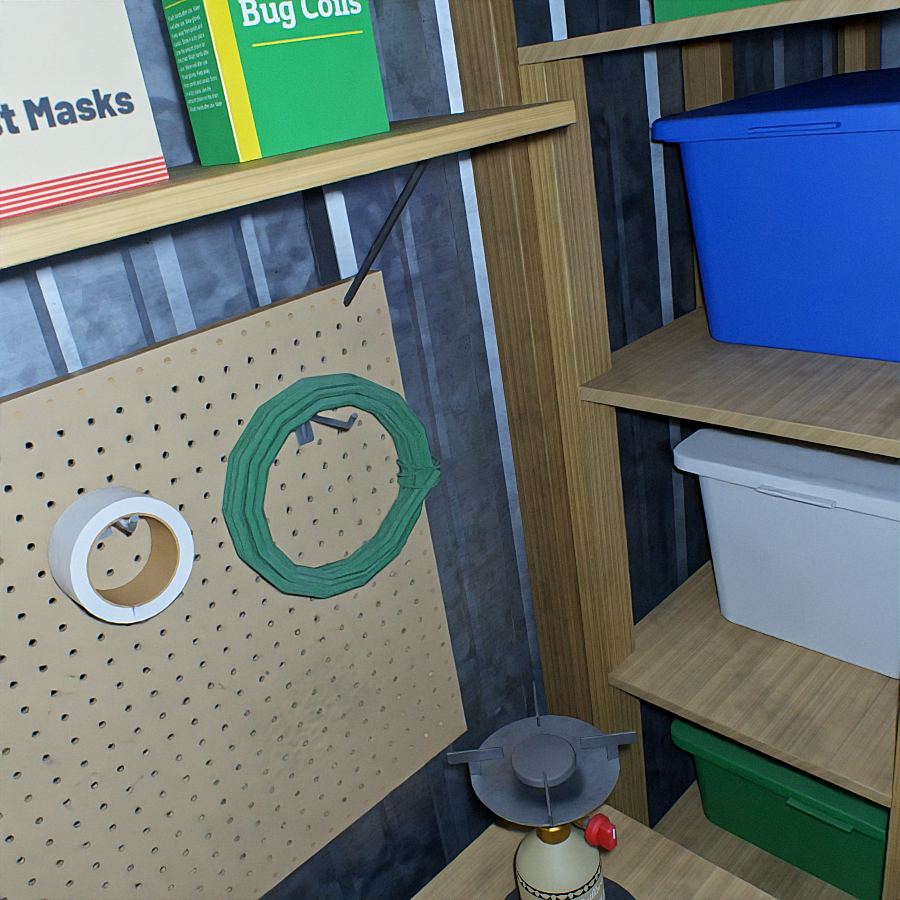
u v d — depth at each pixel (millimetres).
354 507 891
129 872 781
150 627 753
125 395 700
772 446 1203
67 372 752
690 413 980
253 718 849
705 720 1151
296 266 893
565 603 1222
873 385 944
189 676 790
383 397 834
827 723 1100
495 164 1005
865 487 1054
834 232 972
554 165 982
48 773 710
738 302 1102
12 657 673
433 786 1217
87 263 745
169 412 730
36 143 468
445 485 1108
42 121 469
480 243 1077
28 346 723
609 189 1229
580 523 1179
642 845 1118
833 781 1031
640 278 1320
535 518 1197
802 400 938
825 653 1215
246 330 767
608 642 1245
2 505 647
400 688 987
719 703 1168
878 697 1126
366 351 865
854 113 879
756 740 1097
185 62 582
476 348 1117
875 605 1119
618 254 1273
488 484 1162
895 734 1063
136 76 503
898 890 1019
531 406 1118
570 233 1022
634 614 1487
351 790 962
